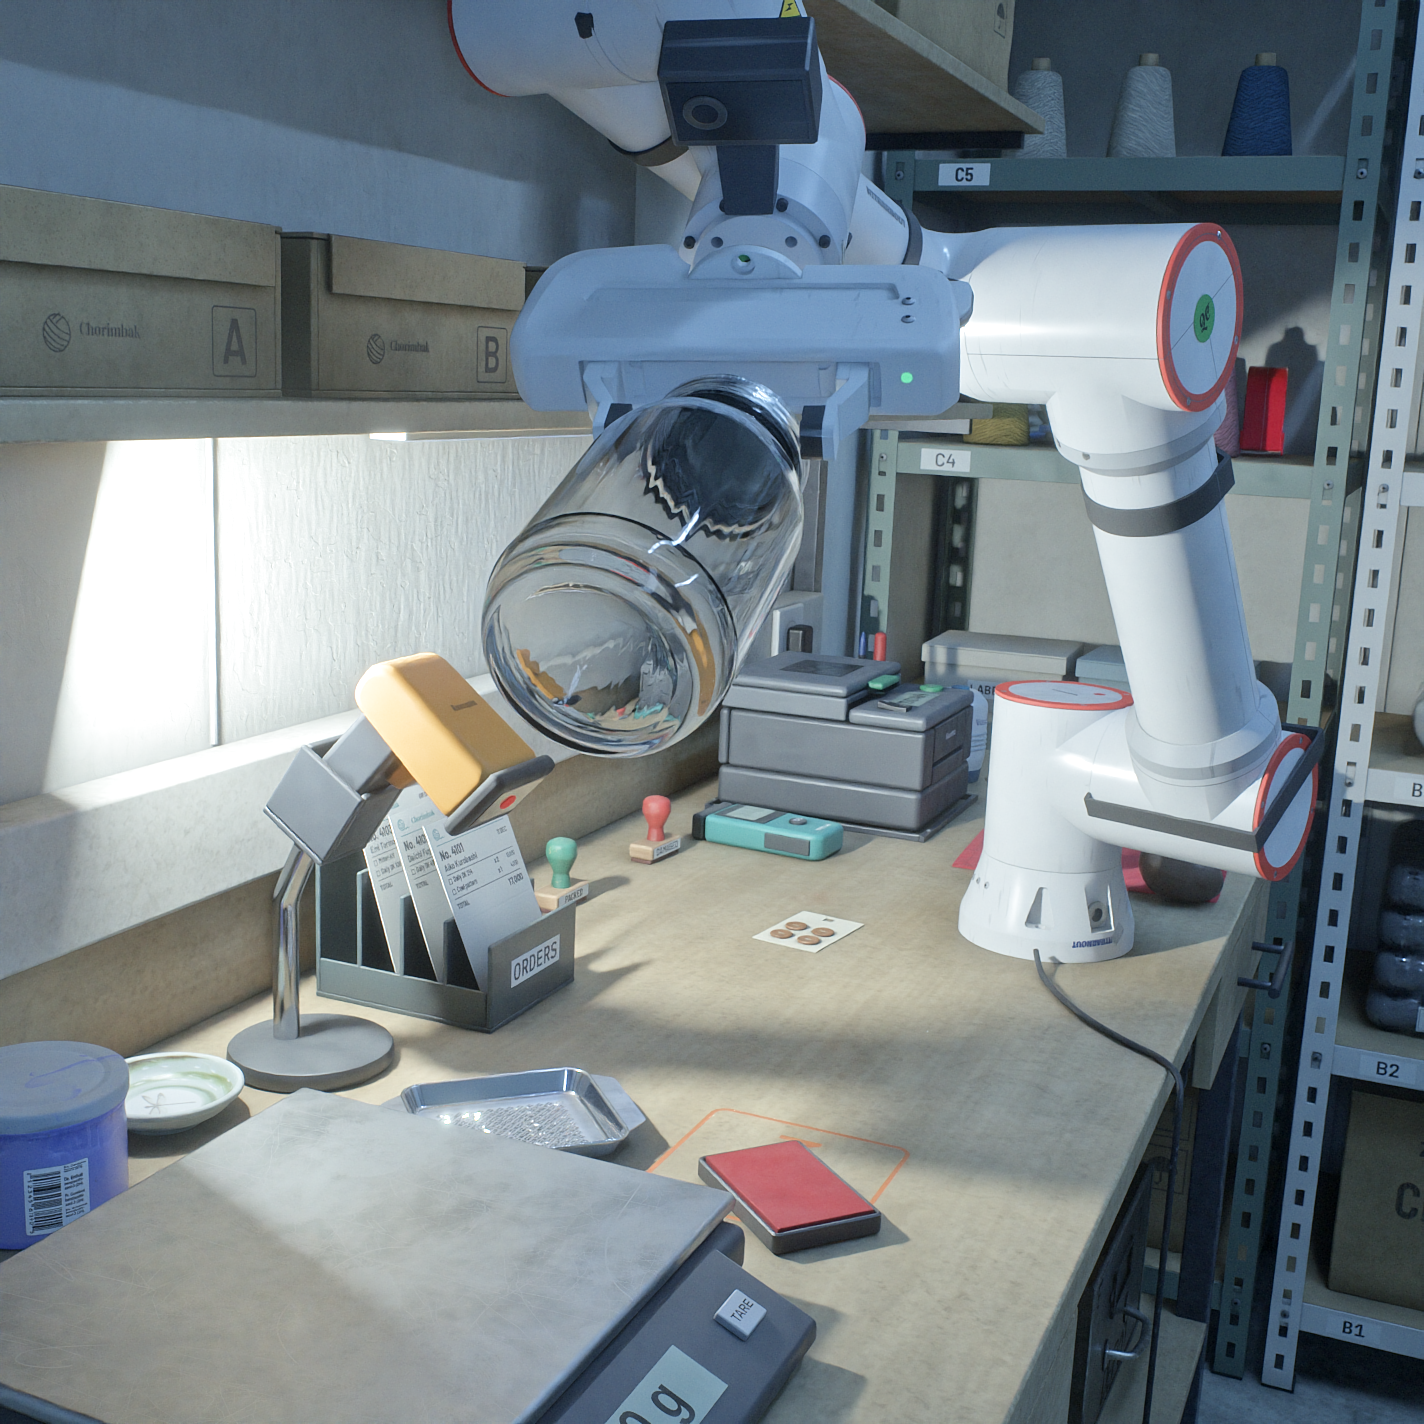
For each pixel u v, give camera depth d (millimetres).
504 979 1195
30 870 985
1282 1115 2738
